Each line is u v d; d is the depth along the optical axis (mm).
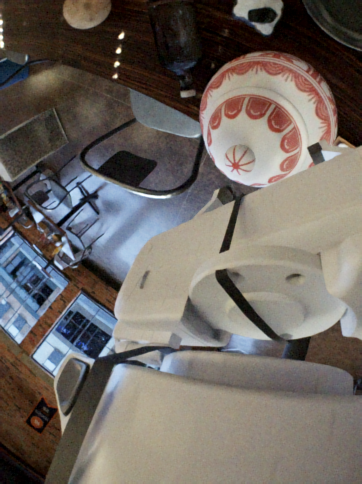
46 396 3524
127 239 3273
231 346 4685
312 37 243
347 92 279
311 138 198
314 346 2860
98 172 725
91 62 472
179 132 844
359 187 64
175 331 96
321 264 56
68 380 69
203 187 1842
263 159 189
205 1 269
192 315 96
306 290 62
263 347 3822
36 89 1895
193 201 2019
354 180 68
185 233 132
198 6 282
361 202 62
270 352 3867
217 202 164
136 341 113
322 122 186
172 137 1628
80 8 271
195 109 463
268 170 195
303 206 80
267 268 60
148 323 100
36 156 1977
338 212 68
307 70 176
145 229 2797
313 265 56
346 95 284
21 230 5400
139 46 394
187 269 108
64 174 2905
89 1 265
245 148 174
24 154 1846
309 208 77
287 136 172
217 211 125
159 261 129
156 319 94
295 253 59
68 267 5380
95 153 2219
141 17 335
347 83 268
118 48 415
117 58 438
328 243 60
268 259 59
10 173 1762
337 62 252
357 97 274
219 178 1695
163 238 149
